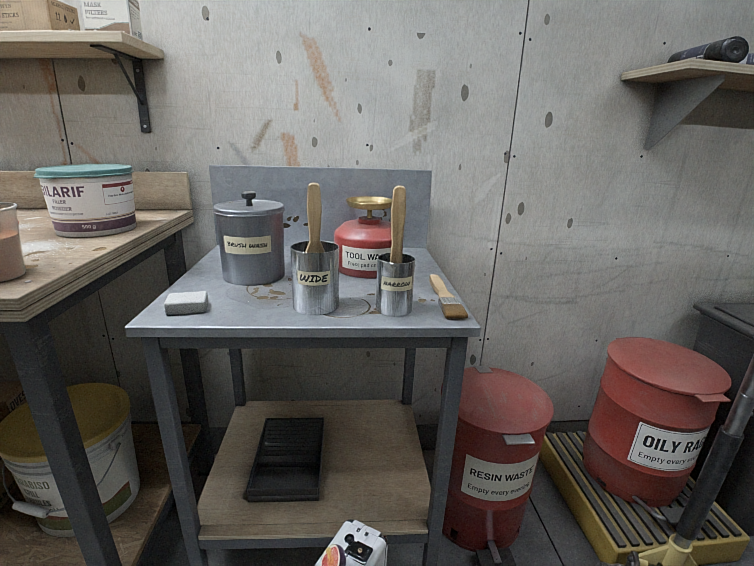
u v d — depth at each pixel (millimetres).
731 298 1360
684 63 867
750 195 1231
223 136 1076
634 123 1131
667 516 1056
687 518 875
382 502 956
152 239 874
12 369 1276
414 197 1124
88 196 763
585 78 1081
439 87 1068
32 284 546
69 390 1004
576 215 1217
